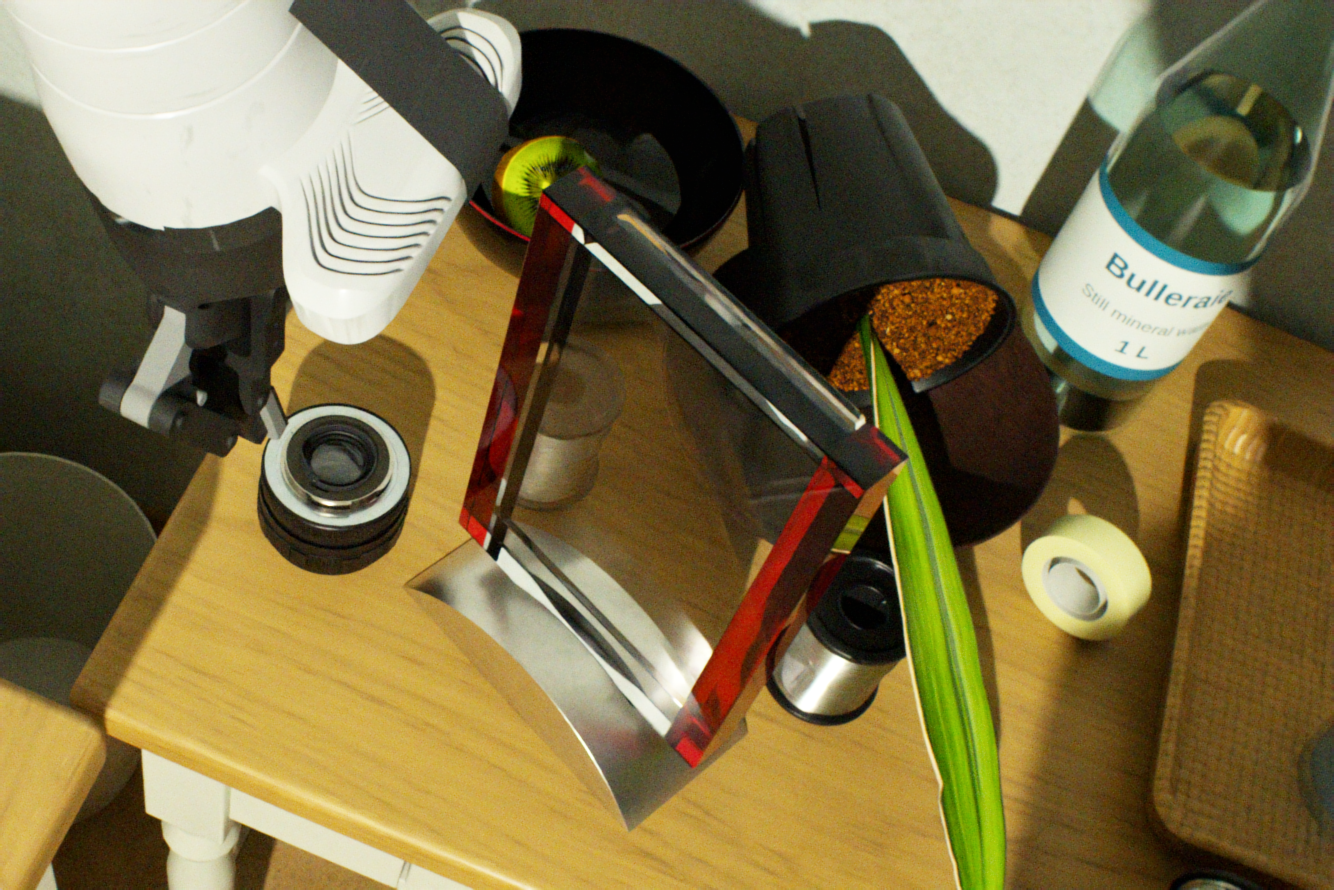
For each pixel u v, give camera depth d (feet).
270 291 1.578
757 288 2.342
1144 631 2.433
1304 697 2.374
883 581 2.204
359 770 2.182
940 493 2.513
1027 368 2.496
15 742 1.733
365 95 1.320
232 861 2.931
